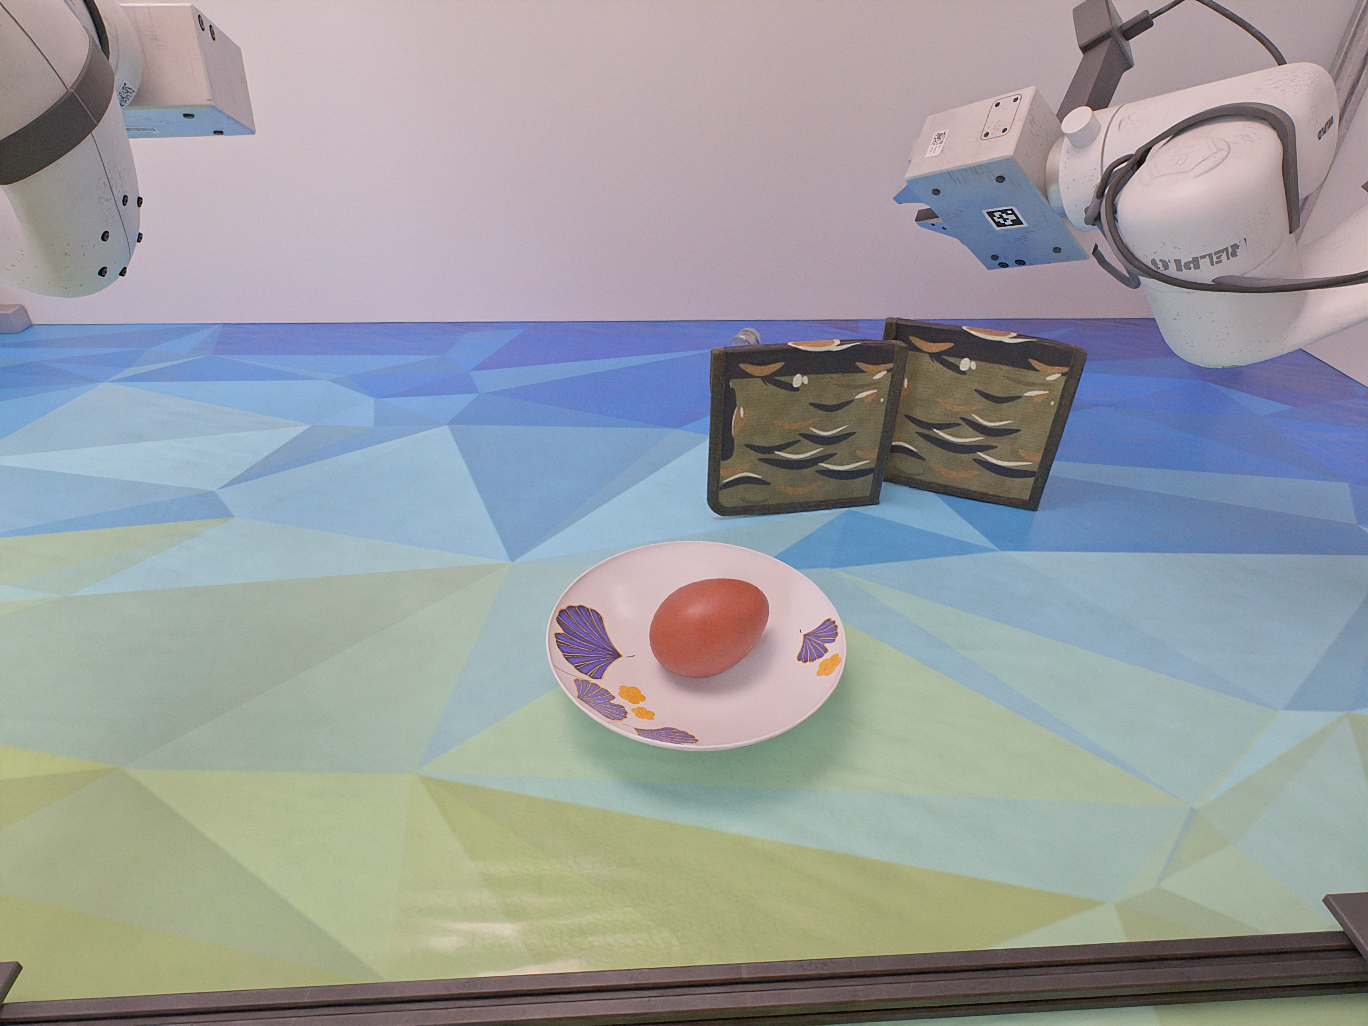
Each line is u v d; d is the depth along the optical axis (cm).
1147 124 49.6
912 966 36.5
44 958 38.1
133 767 46.9
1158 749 49.3
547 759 47.9
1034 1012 36.7
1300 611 60.1
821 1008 35.3
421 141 91.2
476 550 64.3
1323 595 61.6
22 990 36.9
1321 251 48.4
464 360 93.7
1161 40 90.0
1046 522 68.9
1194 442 80.8
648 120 91.4
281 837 43.4
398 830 43.9
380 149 91.4
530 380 89.7
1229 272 44.0
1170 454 78.8
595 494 71.2
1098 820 45.2
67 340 96.4
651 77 89.0
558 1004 34.9
